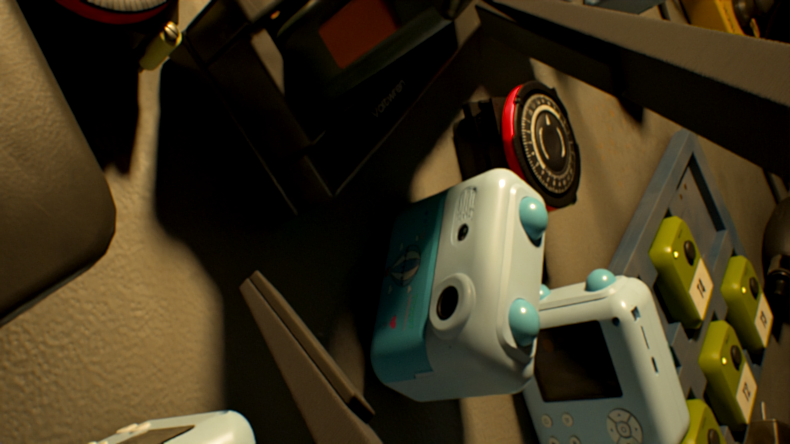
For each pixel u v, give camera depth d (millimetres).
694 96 97
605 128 557
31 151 139
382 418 340
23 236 135
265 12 262
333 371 99
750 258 716
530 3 118
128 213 272
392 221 371
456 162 419
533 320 285
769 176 793
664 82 100
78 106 267
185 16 308
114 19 240
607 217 531
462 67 442
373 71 259
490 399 397
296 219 327
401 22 235
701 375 539
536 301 301
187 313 281
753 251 726
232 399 287
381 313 335
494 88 462
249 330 298
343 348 331
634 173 576
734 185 726
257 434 292
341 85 268
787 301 767
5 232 133
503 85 470
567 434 395
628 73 106
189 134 297
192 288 284
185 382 274
